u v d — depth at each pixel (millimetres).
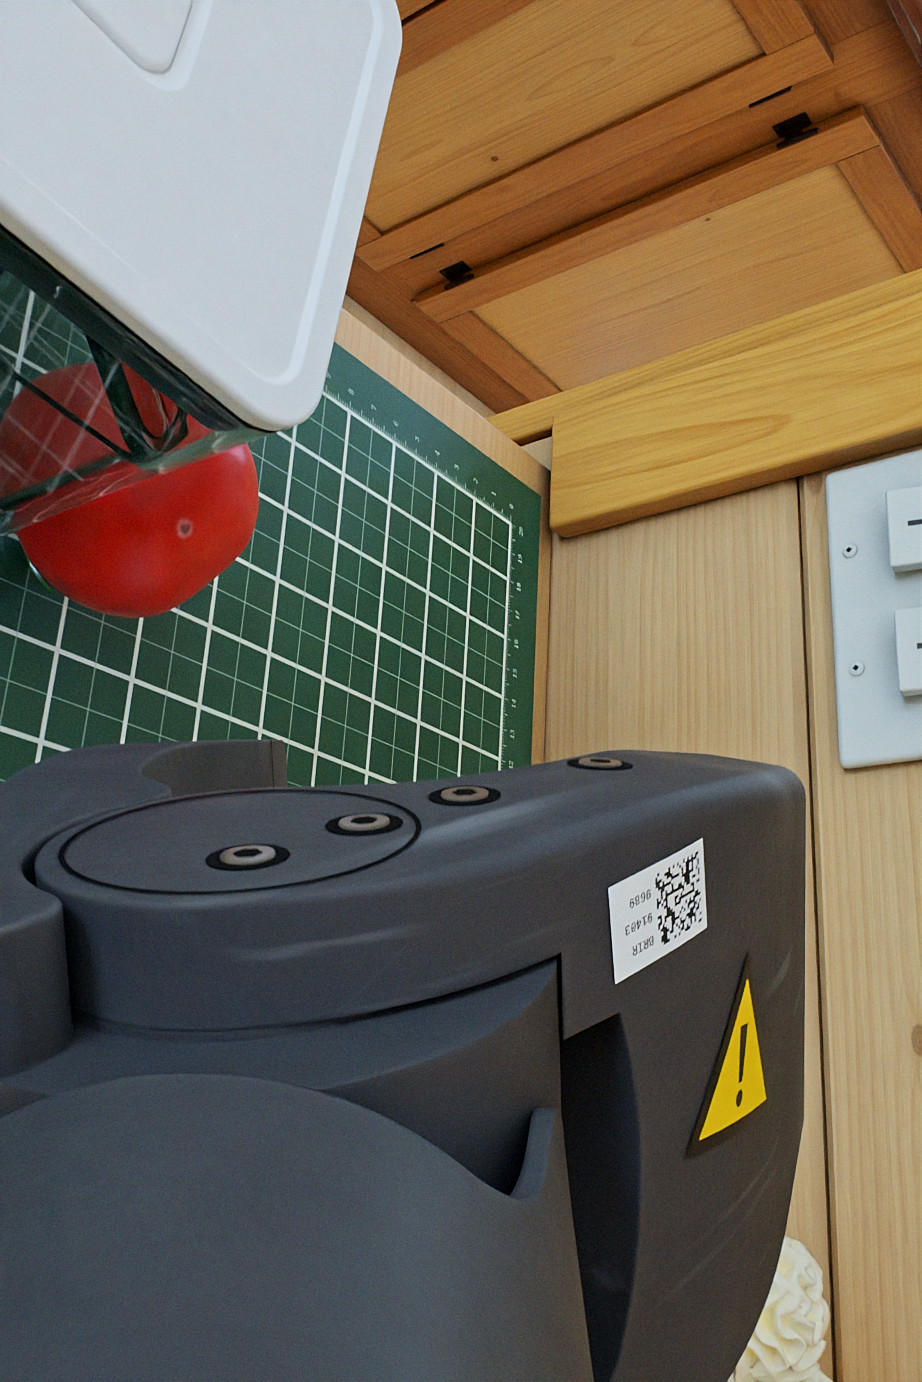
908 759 441
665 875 145
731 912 157
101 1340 71
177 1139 92
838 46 1506
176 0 222
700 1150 155
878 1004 426
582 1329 107
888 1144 411
